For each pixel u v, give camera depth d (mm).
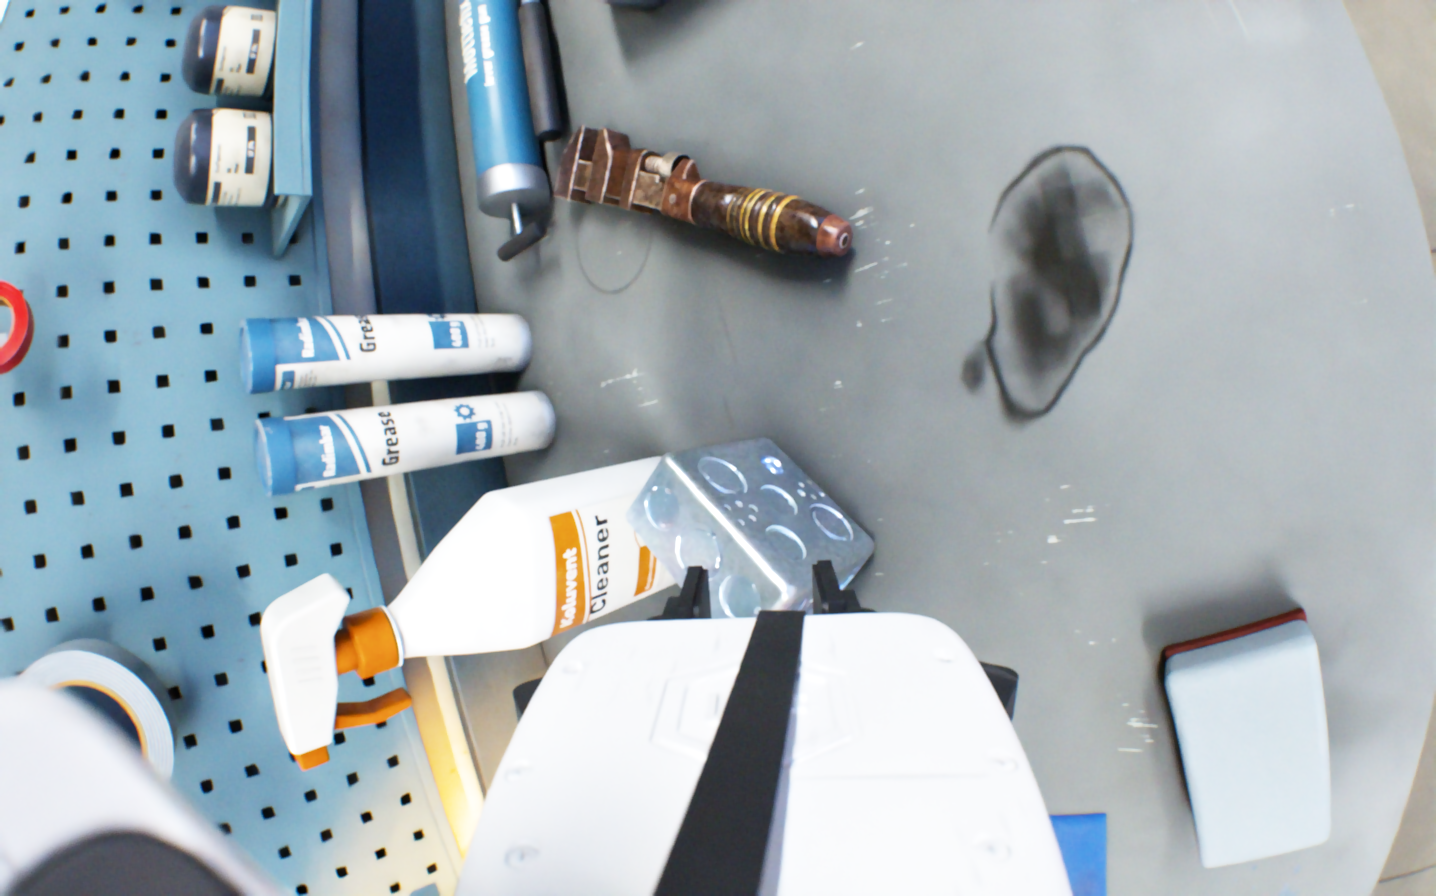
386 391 525
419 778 468
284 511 446
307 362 382
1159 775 234
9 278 269
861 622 139
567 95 450
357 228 514
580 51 433
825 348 333
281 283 435
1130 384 232
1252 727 180
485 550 301
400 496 524
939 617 309
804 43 309
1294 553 190
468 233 579
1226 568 211
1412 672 147
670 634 141
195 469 375
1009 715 137
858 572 339
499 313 556
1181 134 198
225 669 371
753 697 103
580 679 124
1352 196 153
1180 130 198
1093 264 235
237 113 339
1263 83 168
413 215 537
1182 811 225
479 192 445
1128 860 244
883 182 295
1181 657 213
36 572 276
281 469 349
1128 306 228
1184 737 201
